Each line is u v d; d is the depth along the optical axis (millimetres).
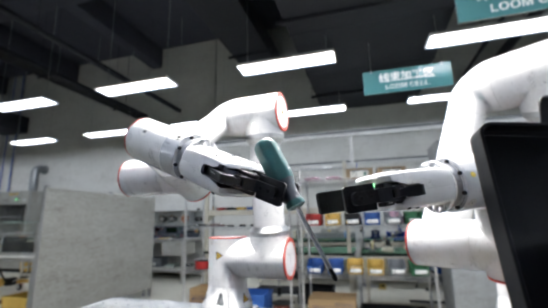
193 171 464
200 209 7165
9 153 9218
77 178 8333
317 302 3053
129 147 574
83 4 5943
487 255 468
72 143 8606
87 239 3904
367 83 4059
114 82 8582
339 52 4393
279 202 417
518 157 265
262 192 424
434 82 3830
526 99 647
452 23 6362
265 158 438
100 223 4114
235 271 928
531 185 254
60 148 8696
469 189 431
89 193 3986
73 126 8709
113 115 8380
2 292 5328
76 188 8281
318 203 479
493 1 2264
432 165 463
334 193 484
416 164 6066
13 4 5448
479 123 659
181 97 7872
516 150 267
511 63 648
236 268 923
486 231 471
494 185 242
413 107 6275
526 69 626
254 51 6414
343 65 4769
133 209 4721
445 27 3848
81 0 5367
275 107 920
